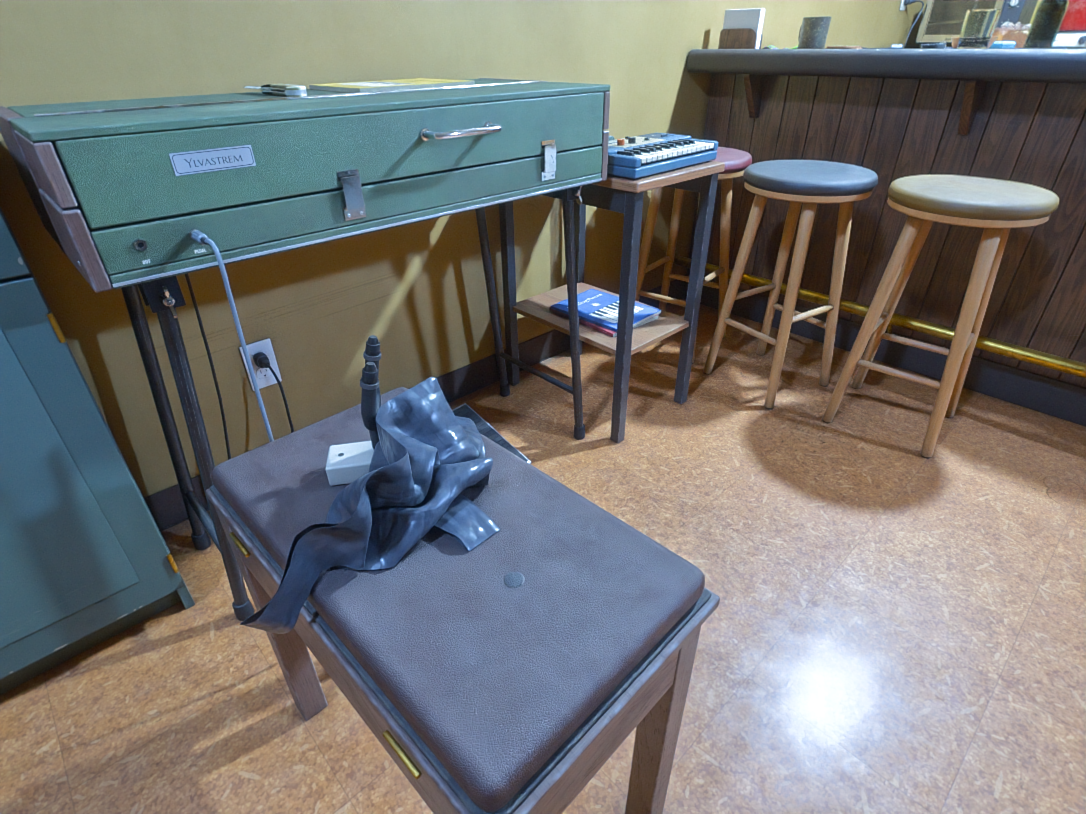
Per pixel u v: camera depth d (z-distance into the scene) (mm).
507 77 1539
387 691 484
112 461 955
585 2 1617
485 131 973
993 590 1188
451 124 970
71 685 1035
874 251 1923
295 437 774
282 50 1165
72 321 1099
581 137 1178
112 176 694
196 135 735
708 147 1417
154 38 1025
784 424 1707
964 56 1462
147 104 902
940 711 977
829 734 947
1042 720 962
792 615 1143
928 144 1711
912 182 1425
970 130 1629
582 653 496
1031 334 1699
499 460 727
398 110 902
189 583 1228
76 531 956
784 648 1081
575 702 463
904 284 1635
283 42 1161
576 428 1637
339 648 543
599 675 482
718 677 1033
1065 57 1335
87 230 697
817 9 2419
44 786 894
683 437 1658
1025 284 1666
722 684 1022
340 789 885
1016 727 953
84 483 937
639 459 1573
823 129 1900
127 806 869
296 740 948
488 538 613
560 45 1615
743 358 2063
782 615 1143
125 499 991
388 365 1629
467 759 426
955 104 1632
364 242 1440
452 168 1004
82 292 1093
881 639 1095
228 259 814
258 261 1287
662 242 2297
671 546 1302
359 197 902
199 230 777
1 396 823
